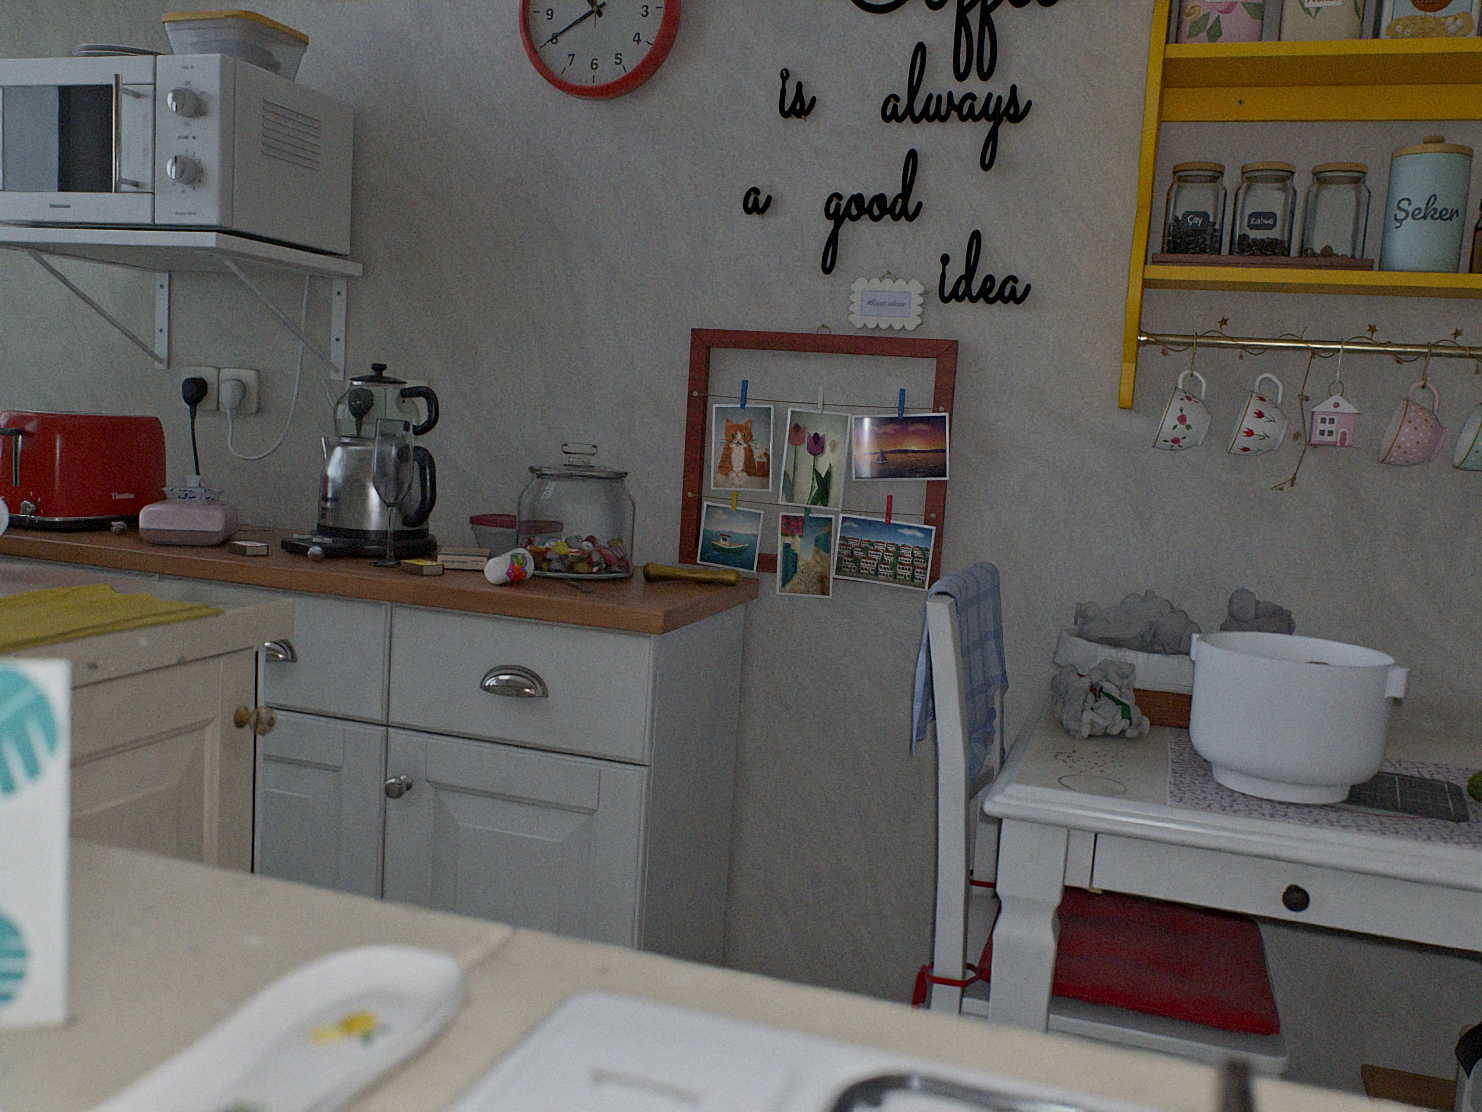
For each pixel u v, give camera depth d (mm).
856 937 2088
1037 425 1927
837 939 2098
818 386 2025
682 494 2089
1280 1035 1487
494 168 2162
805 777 2090
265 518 2368
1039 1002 1386
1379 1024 1855
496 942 541
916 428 1957
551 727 1769
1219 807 1332
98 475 2117
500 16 2134
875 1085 413
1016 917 1390
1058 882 1365
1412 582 1790
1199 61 1683
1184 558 1879
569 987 498
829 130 1983
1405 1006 1842
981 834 1869
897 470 1973
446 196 2195
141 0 2349
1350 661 1451
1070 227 1887
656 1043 430
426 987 477
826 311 2010
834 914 2096
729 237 2048
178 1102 390
